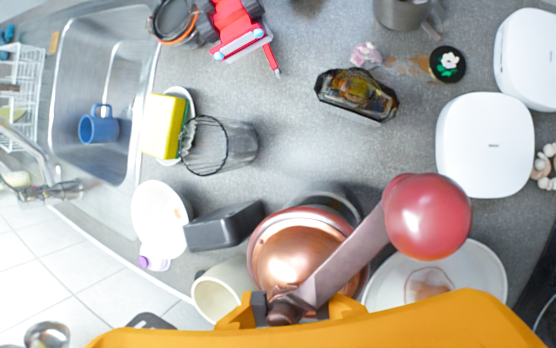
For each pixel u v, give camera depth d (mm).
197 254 400
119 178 489
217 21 204
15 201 516
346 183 314
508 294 257
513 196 247
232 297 350
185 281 419
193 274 410
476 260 265
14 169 649
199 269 404
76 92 562
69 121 568
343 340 87
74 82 547
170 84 377
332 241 169
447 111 236
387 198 93
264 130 338
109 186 450
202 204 383
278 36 315
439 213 59
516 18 189
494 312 76
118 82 628
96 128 563
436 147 264
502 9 219
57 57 483
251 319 133
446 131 236
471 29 239
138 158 411
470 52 244
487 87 243
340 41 293
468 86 252
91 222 493
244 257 358
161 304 390
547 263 230
